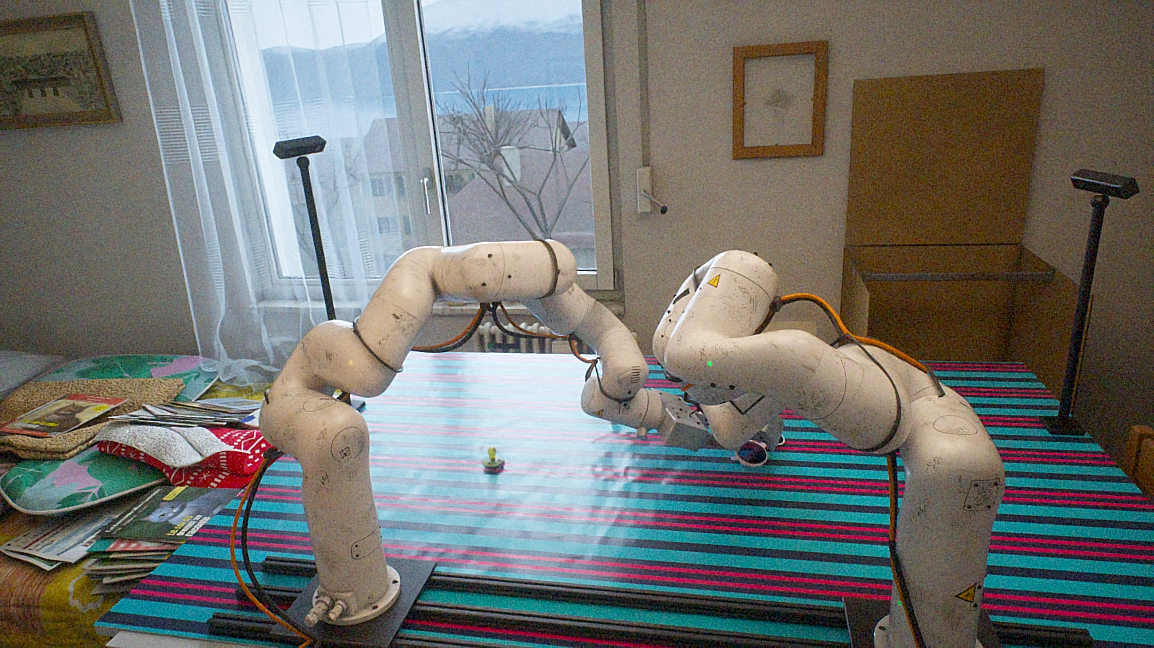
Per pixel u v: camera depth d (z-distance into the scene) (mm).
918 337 2354
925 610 842
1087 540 1123
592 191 2520
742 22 2194
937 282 2284
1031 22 2034
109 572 1680
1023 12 2030
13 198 3016
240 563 1217
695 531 1212
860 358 846
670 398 1396
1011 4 2030
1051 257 2223
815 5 2137
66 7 2672
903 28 2107
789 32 2175
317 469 949
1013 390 1606
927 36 2100
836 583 1073
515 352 2642
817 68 2163
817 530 1192
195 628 1078
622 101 2348
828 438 1467
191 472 2037
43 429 2286
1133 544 1108
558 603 1074
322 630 1018
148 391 2569
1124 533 1133
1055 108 2090
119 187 2883
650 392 1332
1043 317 2024
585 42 2361
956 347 2338
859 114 2180
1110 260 2190
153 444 2062
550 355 1986
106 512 1991
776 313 2469
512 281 1035
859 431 792
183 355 2887
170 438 2082
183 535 1724
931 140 2159
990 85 2080
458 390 1811
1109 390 2315
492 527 1263
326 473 955
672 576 1112
